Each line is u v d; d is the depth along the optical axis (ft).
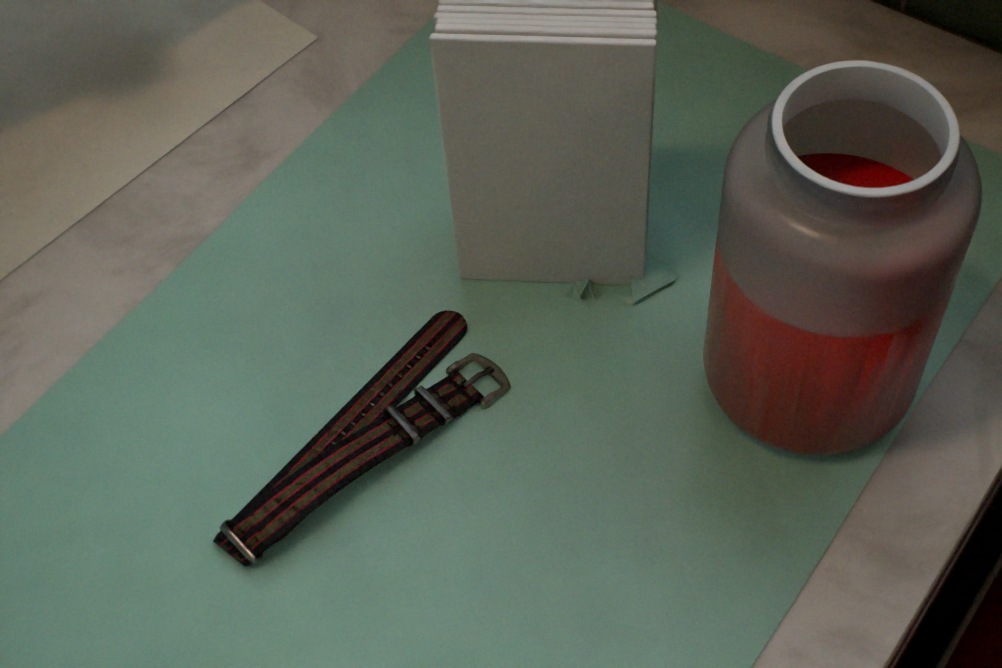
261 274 2.291
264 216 2.361
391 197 2.373
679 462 2.061
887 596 1.931
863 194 1.619
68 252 2.338
